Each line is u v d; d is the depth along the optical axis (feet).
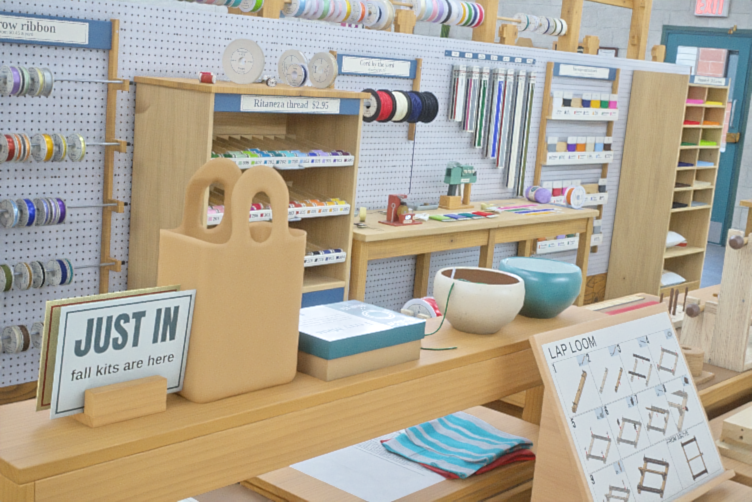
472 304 5.509
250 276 4.261
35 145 10.645
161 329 4.048
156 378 4.056
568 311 6.387
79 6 11.022
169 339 4.094
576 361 5.515
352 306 5.225
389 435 6.282
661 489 5.672
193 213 4.374
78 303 3.841
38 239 11.172
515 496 5.855
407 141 15.397
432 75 15.543
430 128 15.738
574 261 19.642
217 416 4.082
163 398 4.071
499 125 17.043
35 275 10.979
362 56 14.277
